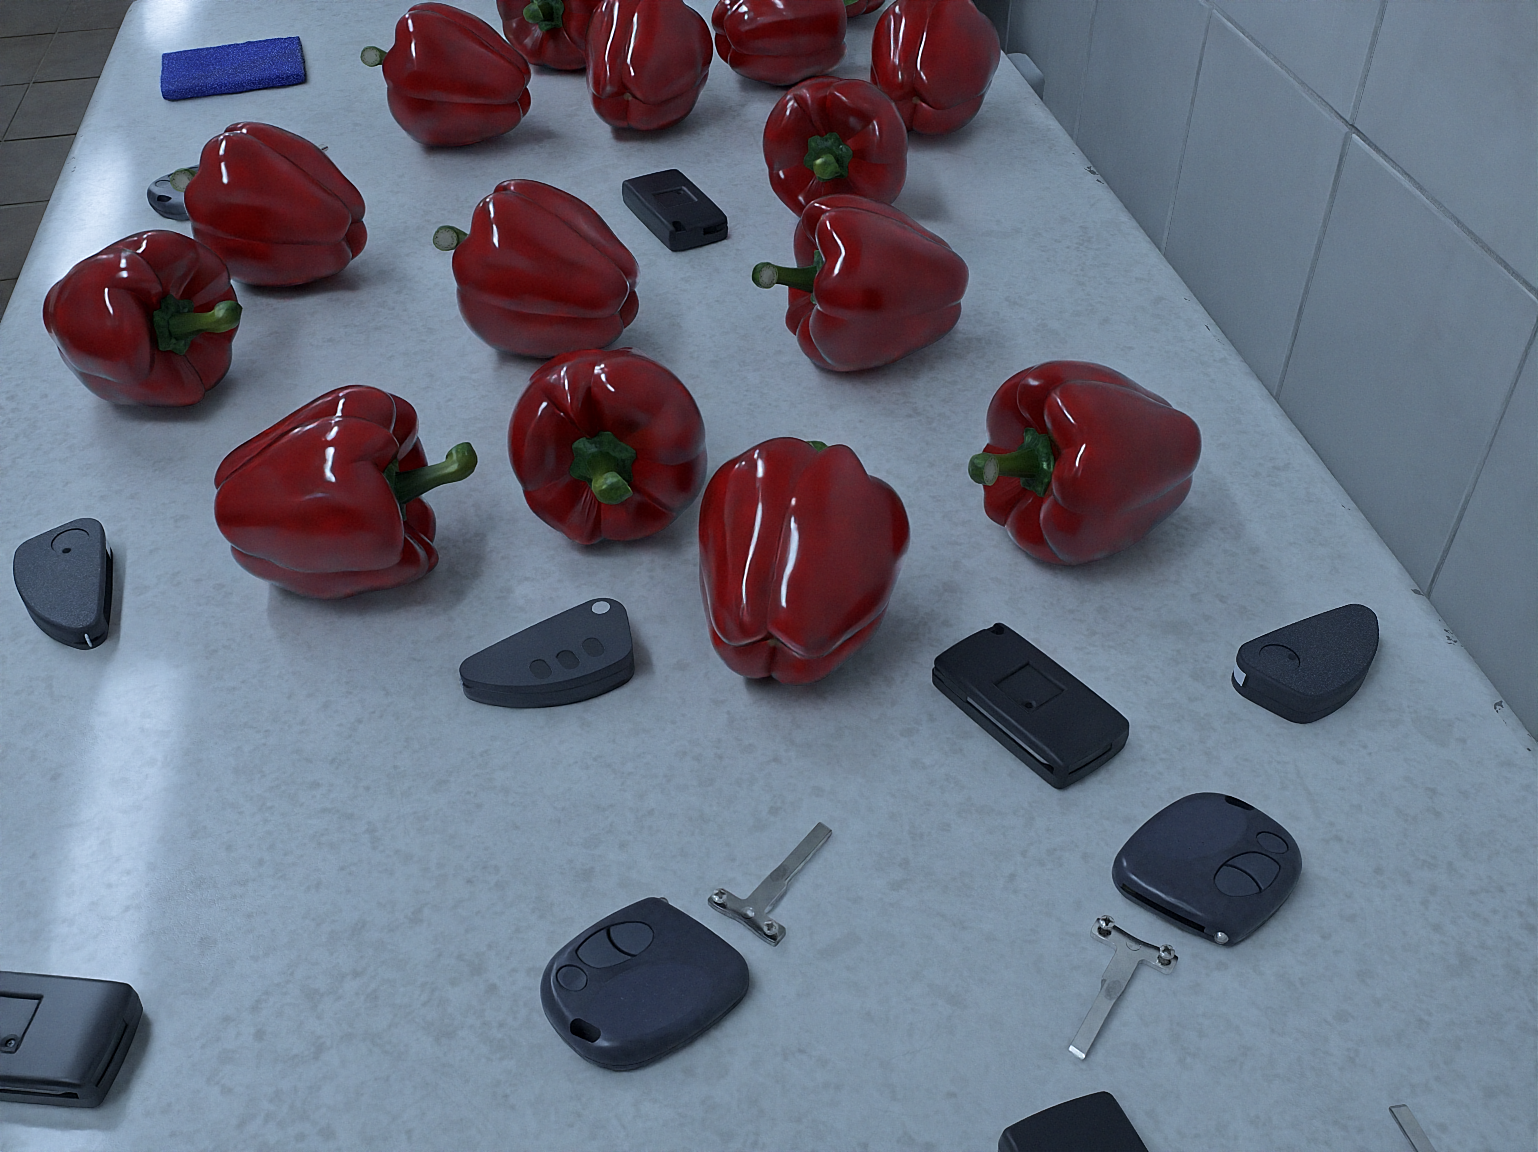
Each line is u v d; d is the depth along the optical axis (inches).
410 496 23.31
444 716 22.01
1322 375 35.61
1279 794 20.88
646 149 36.42
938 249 27.70
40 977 17.83
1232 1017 18.18
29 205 107.06
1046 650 23.09
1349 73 32.66
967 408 28.03
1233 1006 18.30
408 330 30.11
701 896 19.57
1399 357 32.26
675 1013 17.70
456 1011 18.25
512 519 25.51
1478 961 18.77
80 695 22.32
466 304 27.83
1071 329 30.16
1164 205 43.19
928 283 27.49
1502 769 21.22
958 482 26.31
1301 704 21.65
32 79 124.60
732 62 38.26
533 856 20.06
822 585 20.75
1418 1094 17.37
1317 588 24.19
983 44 35.29
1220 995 18.42
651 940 18.48
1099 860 20.02
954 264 27.83
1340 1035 17.98
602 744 21.60
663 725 21.89
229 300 27.87
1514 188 27.65
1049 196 34.57
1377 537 25.29
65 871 19.82
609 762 21.34
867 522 21.11
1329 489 26.18
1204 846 19.59
